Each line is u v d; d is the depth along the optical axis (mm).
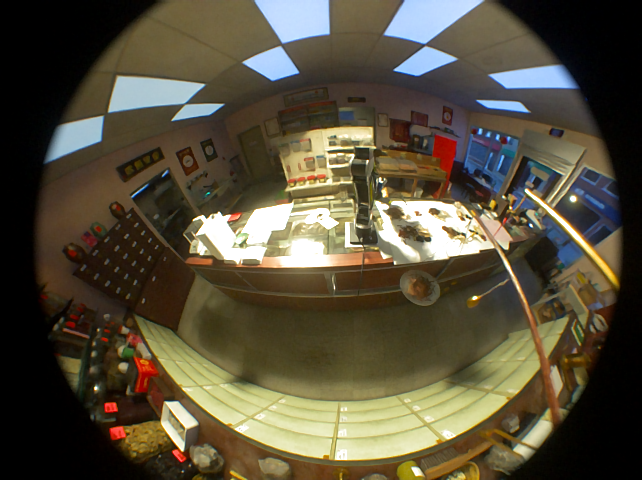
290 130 3020
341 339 1130
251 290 999
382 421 270
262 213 1004
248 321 1303
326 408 489
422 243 631
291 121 2798
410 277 523
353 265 614
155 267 944
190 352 694
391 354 928
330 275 797
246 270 705
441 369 631
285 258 685
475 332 718
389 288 889
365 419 320
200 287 1654
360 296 927
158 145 760
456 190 2816
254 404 380
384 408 406
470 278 886
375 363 900
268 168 4032
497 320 636
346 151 1998
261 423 220
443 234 647
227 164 3109
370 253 642
